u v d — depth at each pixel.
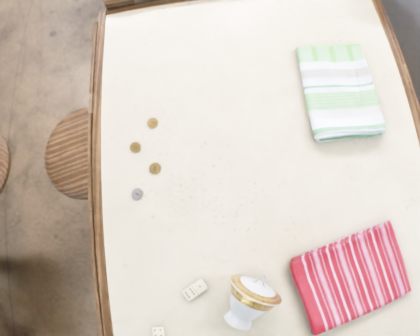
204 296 0.673
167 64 0.808
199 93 0.783
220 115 0.767
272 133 0.750
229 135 0.754
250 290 0.591
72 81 1.671
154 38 0.830
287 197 0.713
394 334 0.619
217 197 0.722
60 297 1.403
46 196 1.526
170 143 0.758
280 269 0.677
